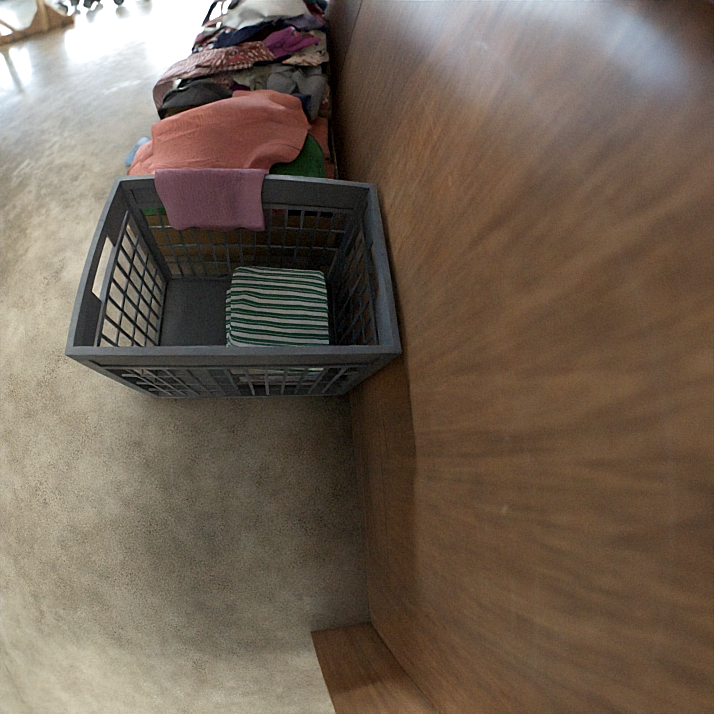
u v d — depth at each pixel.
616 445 0.145
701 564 0.074
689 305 0.105
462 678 0.237
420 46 0.347
